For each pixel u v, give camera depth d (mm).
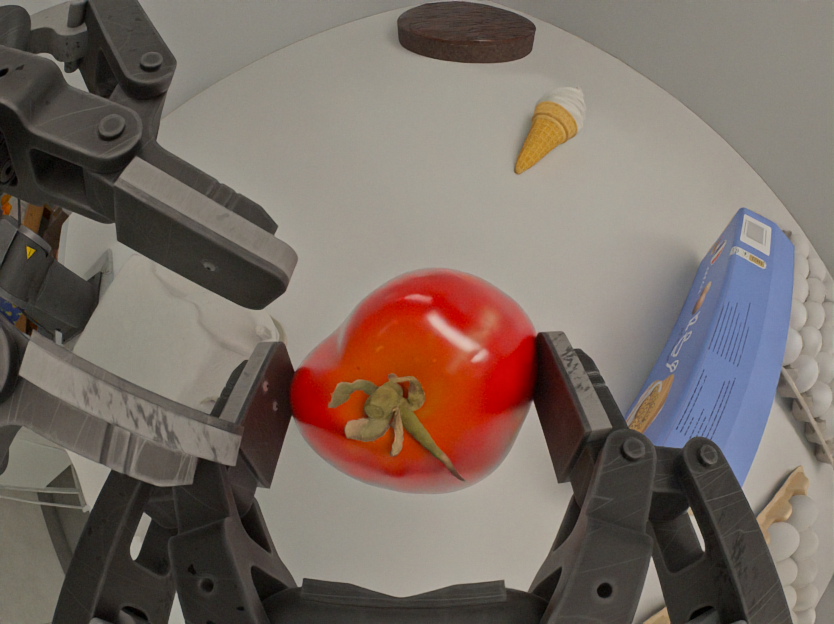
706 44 278
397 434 79
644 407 200
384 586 204
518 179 330
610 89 408
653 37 358
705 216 311
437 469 84
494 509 224
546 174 332
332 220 321
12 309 461
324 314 285
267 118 401
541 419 89
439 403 79
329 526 223
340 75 431
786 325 138
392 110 383
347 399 79
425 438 78
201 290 232
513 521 219
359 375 80
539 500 224
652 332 264
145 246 51
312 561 212
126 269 192
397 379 65
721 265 192
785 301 144
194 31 357
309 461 242
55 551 660
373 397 76
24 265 179
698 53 305
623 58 449
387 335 78
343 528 223
